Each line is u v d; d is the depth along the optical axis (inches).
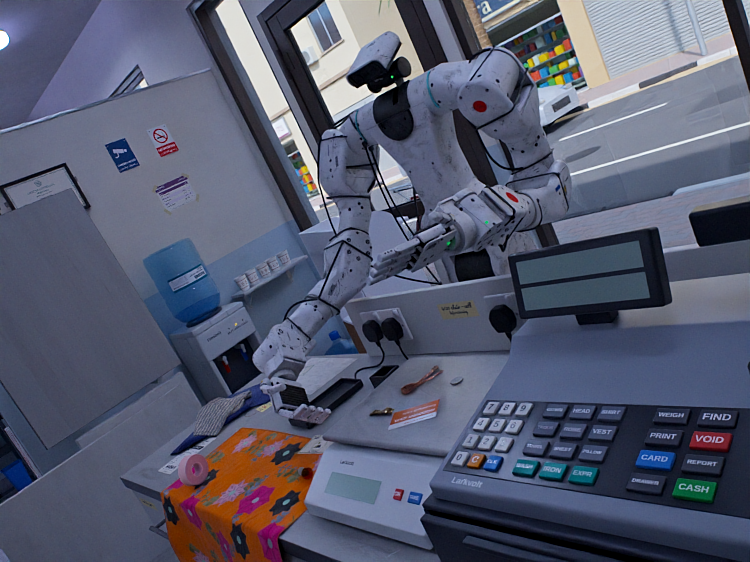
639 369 28.04
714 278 30.64
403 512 33.89
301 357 52.68
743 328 25.84
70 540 91.06
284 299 147.49
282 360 51.40
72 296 98.34
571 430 26.91
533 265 33.04
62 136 119.13
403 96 53.77
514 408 30.61
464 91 49.20
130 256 124.89
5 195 111.01
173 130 134.18
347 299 59.65
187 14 137.77
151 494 59.76
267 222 146.96
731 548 19.40
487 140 101.69
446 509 28.56
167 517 56.16
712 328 26.81
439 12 96.29
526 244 59.38
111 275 102.67
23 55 169.34
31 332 93.76
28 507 88.09
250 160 145.94
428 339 58.17
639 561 24.68
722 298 28.45
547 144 53.49
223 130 142.19
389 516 34.47
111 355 100.00
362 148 60.45
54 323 95.94
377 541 35.68
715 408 23.78
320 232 104.40
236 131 144.40
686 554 20.51
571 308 31.77
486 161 103.52
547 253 32.28
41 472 110.63
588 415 27.10
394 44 53.07
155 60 154.98
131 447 98.25
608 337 30.50
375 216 99.37
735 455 21.60
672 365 27.08
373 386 53.23
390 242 100.62
